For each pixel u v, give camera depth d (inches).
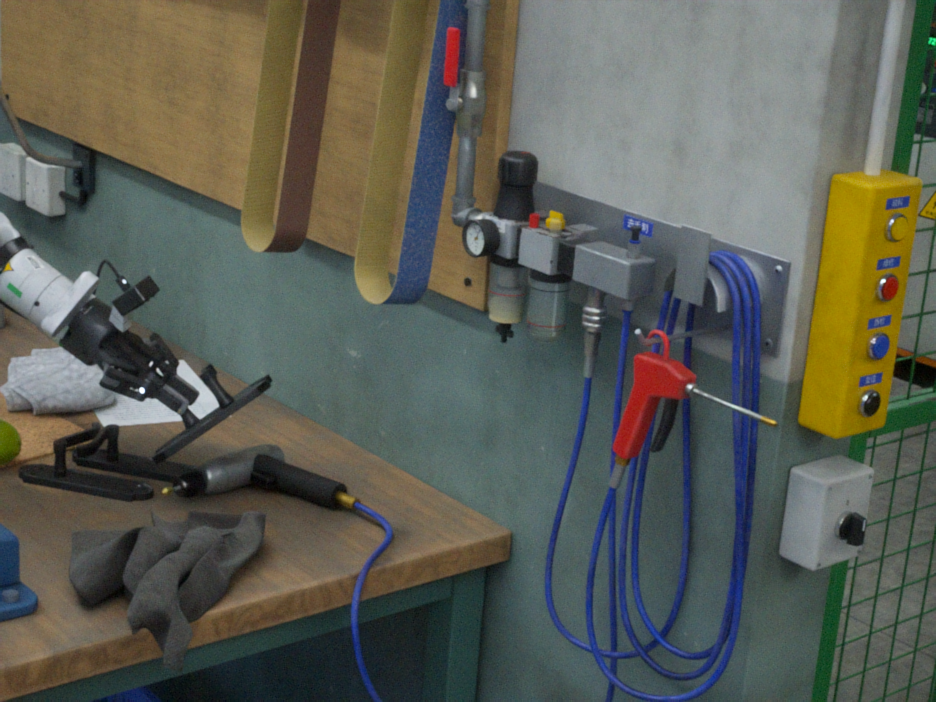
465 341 82.31
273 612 73.14
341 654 94.98
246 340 98.36
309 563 76.05
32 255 82.20
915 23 67.48
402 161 80.73
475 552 79.96
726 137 67.41
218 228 99.10
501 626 83.18
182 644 67.83
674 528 72.76
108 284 111.03
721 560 70.83
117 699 102.37
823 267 65.49
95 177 110.39
